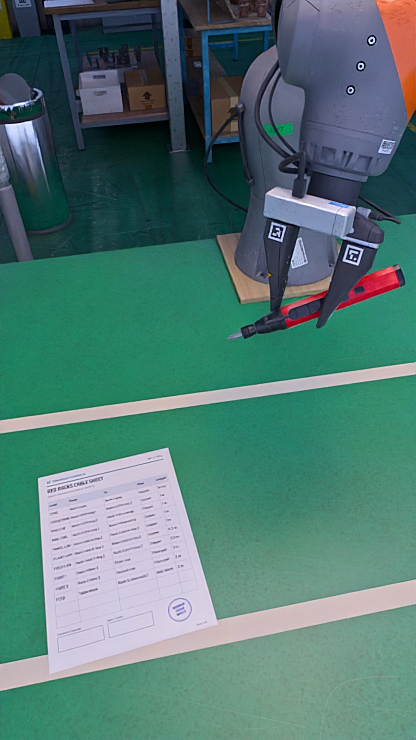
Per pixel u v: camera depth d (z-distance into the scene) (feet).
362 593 2.345
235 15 10.228
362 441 2.945
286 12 1.694
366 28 1.586
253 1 10.719
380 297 3.878
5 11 20.811
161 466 2.870
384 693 2.065
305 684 2.098
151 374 3.389
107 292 4.049
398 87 1.673
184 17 22.831
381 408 3.112
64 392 3.302
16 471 2.886
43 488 2.797
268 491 2.737
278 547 2.515
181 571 2.445
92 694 2.100
